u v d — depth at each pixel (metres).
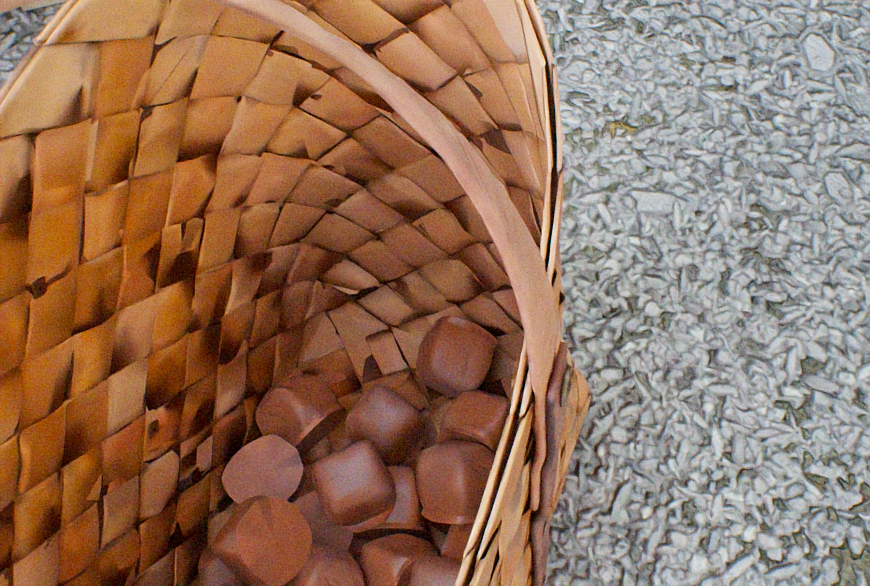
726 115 0.692
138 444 0.507
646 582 0.570
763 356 0.618
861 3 0.720
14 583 0.440
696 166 0.677
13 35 0.779
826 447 0.592
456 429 0.568
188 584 0.577
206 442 0.564
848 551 0.567
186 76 0.444
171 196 0.471
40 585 0.457
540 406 0.302
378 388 0.592
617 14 0.736
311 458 0.611
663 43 0.721
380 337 0.641
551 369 0.300
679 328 0.631
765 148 0.678
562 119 0.702
